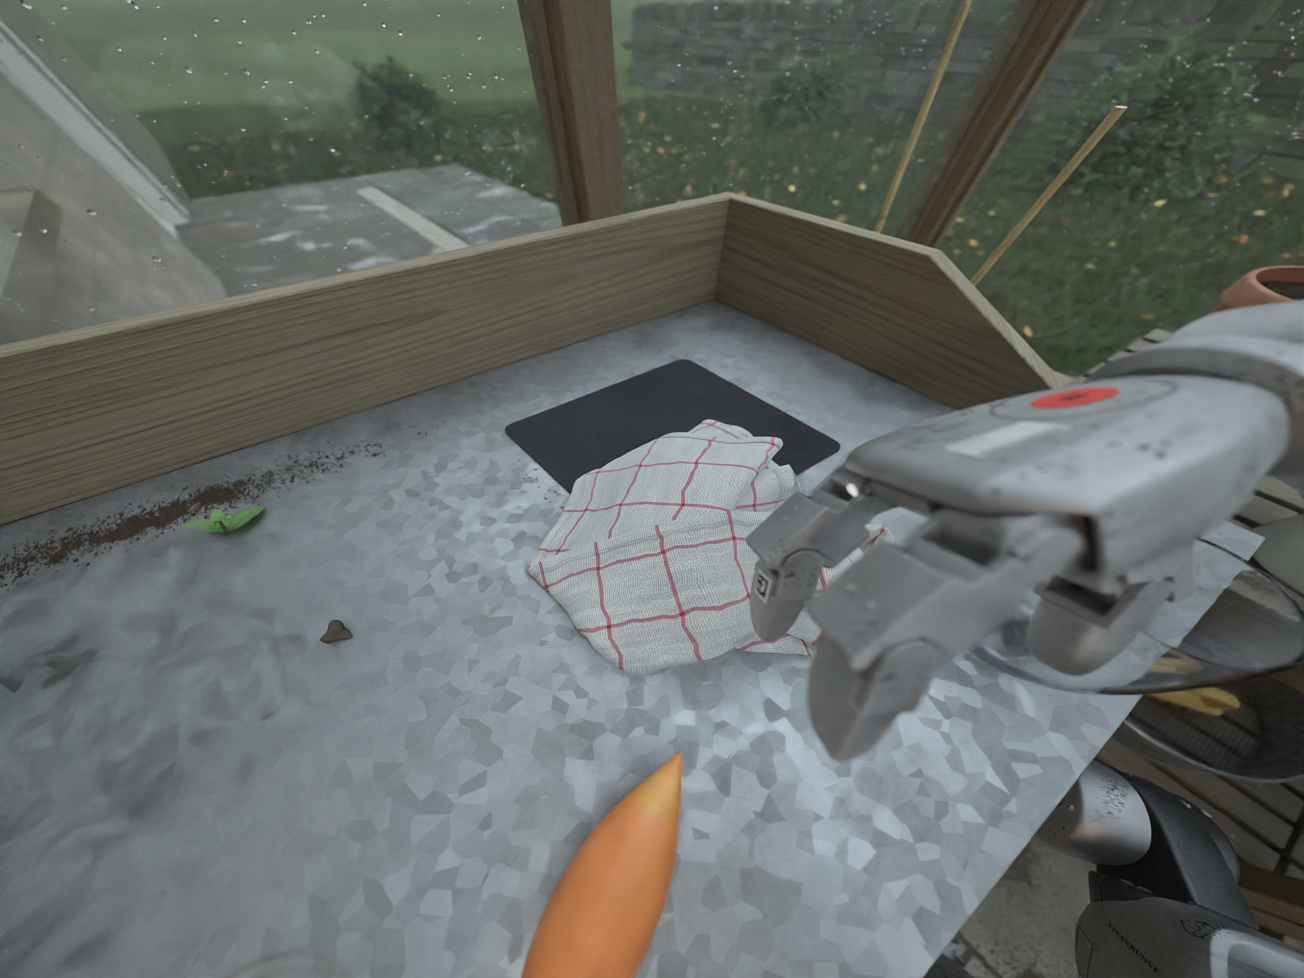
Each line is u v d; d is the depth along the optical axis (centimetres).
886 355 42.2
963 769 21.4
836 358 46.4
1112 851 31.4
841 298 42.0
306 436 38.8
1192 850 29.9
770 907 18.2
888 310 39.1
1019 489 9.3
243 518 31.9
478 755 22.1
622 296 47.2
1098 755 68.1
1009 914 72.7
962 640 9.7
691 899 18.4
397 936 17.8
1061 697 23.6
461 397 42.5
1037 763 21.6
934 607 9.3
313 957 17.4
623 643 22.4
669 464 28.8
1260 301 43.3
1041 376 33.3
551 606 27.5
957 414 14.4
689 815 20.3
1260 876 55.7
